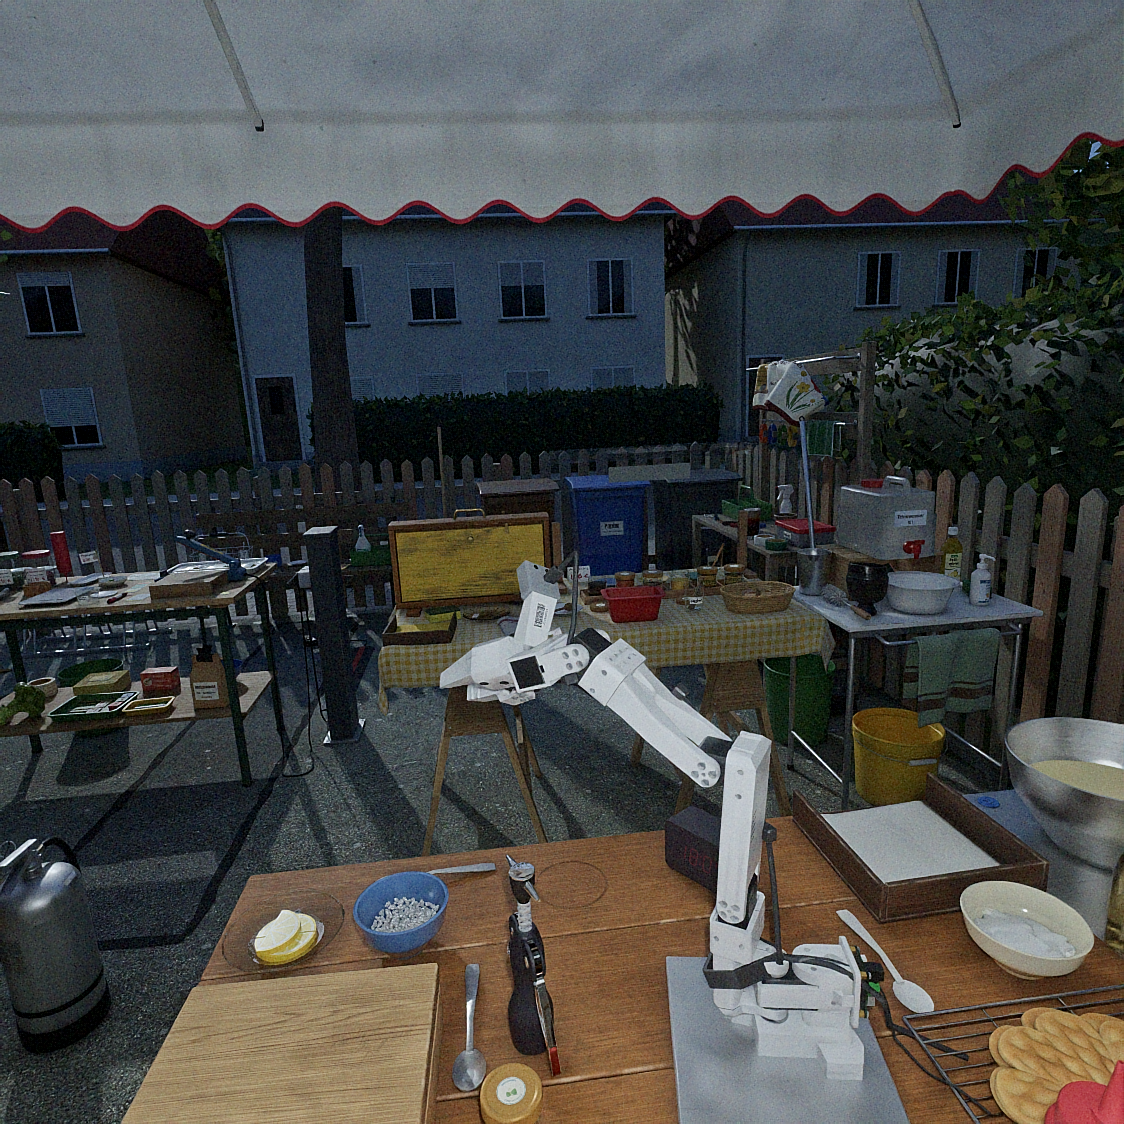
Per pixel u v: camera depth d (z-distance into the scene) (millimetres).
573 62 1339
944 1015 620
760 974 573
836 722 3122
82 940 1670
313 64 1313
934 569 2424
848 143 1575
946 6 1281
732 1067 568
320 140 1456
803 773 2715
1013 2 1218
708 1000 632
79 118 1380
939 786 904
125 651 4553
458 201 1500
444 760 2149
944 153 1602
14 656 3083
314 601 3011
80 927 1665
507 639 619
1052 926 683
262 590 3145
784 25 1304
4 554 2861
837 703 3163
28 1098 1542
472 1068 589
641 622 2153
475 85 1382
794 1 1263
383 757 2995
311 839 2438
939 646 2116
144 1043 1666
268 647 3203
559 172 1513
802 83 1450
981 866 795
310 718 3410
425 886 759
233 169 1444
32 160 1402
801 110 1519
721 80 1417
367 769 2900
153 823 2578
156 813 2643
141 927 2048
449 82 1370
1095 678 2204
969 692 2175
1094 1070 519
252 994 599
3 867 2361
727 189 1555
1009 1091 509
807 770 2736
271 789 2775
